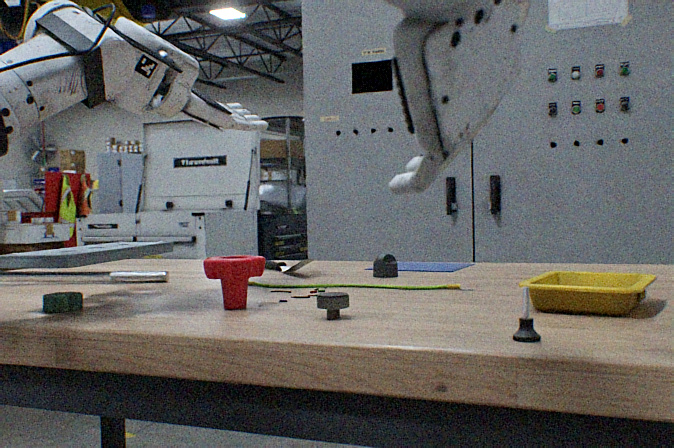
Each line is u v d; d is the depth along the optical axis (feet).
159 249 3.063
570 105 8.390
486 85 1.278
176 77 2.808
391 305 2.516
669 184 8.022
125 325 2.229
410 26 1.116
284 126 16.769
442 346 1.791
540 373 1.674
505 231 8.744
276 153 15.520
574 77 8.317
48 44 2.329
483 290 2.871
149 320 2.315
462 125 1.274
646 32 8.047
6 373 2.509
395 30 1.134
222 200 12.432
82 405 2.383
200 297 2.864
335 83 9.528
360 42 9.366
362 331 2.024
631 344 1.765
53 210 29.461
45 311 2.557
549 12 8.436
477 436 1.870
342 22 9.451
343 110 9.500
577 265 3.828
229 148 12.400
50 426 10.094
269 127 16.921
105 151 53.545
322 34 9.570
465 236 8.938
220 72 48.418
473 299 2.619
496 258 8.801
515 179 8.671
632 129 8.144
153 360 2.103
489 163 8.783
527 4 1.385
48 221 12.460
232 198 12.355
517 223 8.684
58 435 9.683
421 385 1.787
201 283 3.381
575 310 2.228
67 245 30.353
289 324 2.171
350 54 9.427
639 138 8.120
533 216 8.607
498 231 8.777
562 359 1.654
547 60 8.469
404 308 2.439
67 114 54.790
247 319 2.285
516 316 2.220
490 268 3.774
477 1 1.087
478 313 2.295
